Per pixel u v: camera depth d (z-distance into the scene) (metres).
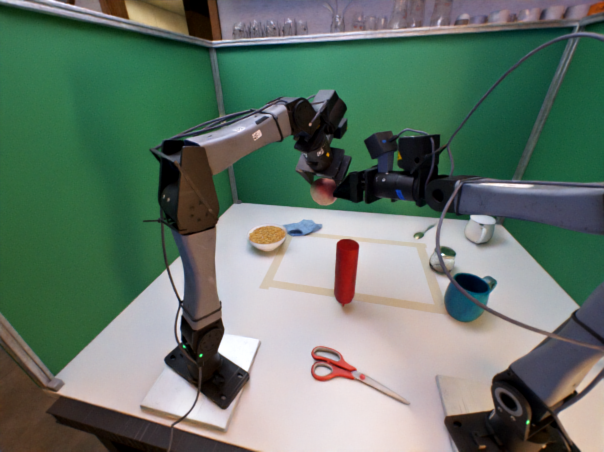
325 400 0.502
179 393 0.505
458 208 0.404
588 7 1.103
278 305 0.718
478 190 0.368
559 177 0.796
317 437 0.450
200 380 0.463
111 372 0.561
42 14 0.480
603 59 0.684
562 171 0.786
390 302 0.717
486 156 0.983
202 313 0.448
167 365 0.556
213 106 1.068
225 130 0.402
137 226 0.738
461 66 0.870
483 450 0.410
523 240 0.934
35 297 0.509
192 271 0.415
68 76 0.532
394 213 1.177
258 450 0.436
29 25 0.463
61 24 0.512
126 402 0.507
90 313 0.623
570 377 0.311
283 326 0.656
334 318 0.674
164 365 0.572
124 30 0.646
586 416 0.468
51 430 1.143
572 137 0.761
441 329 0.637
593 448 0.428
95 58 0.582
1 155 0.442
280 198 1.272
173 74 0.826
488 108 0.910
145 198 0.758
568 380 0.314
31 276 0.499
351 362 0.568
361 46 0.905
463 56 0.856
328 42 0.921
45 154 0.504
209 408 0.481
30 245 0.493
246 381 0.520
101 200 0.625
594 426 0.455
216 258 0.917
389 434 0.452
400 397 0.497
